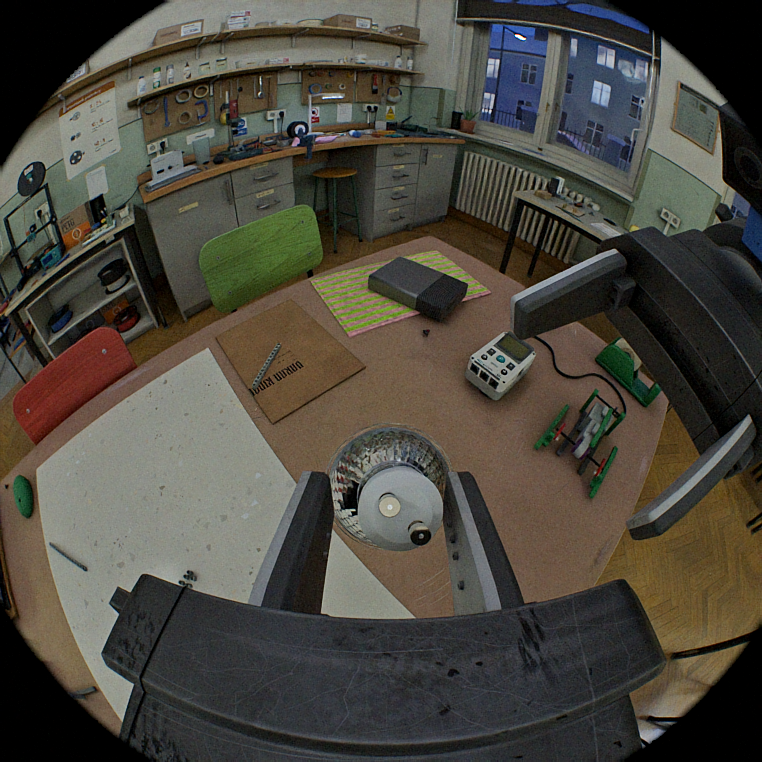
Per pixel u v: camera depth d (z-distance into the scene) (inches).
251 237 27.74
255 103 57.67
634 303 4.67
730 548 31.67
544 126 66.86
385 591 12.52
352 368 20.83
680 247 3.46
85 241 36.97
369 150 71.27
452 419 18.89
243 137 64.45
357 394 19.70
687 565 32.75
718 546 33.12
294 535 2.82
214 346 21.78
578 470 16.77
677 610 27.40
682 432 52.78
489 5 40.29
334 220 80.42
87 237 37.36
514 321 4.88
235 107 45.67
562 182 61.55
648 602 30.32
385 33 52.40
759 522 32.64
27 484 11.17
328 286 26.76
